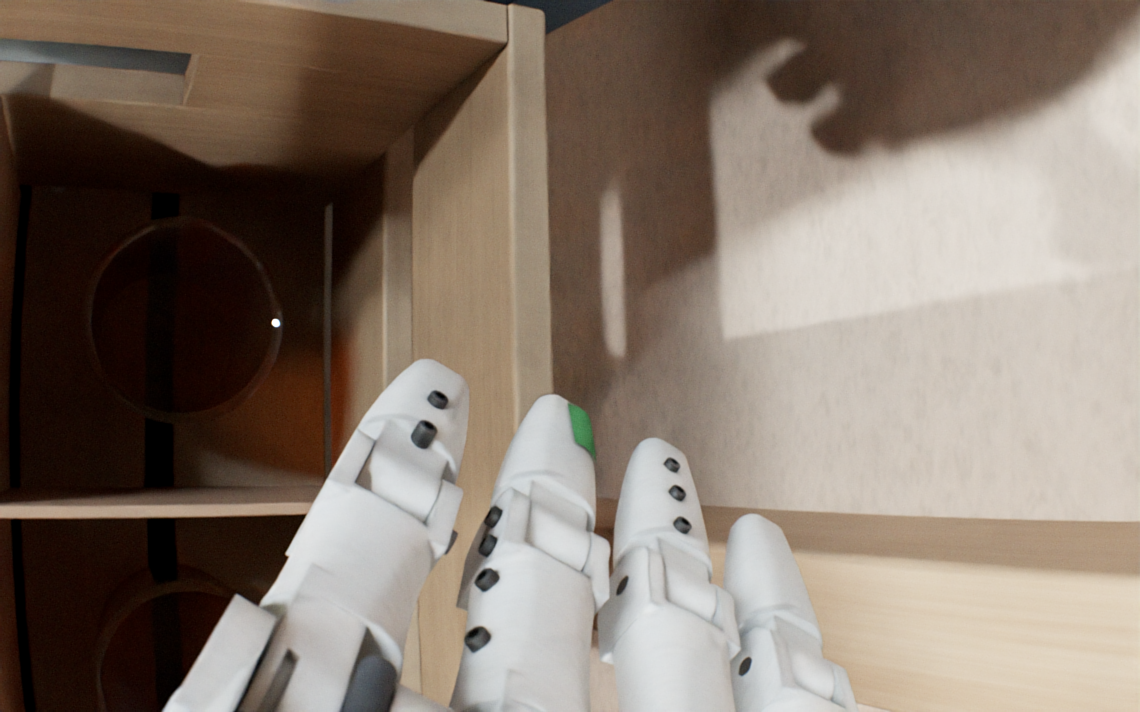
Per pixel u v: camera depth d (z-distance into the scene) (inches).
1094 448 9.18
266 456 12.09
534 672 3.17
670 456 5.80
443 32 7.43
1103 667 5.75
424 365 4.90
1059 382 9.64
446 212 8.83
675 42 16.54
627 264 17.88
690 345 16.05
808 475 13.36
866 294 12.43
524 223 7.61
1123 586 5.69
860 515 11.98
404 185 10.74
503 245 7.67
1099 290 9.17
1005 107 10.28
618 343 18.10
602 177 18.77
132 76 8.43
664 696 3.62
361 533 3.32
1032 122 9.93
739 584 5.17
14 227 10.09
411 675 10.18
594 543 4.29
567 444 5.04
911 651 7.45
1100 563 6.26
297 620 2.70
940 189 11.25
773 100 14.17
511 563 3.82
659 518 4.97
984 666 6.74
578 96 19.72
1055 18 9.52
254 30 7.10
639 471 5.55
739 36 14.90
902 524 10.46
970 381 10.81
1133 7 8.54
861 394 12.48
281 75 8.11
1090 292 9.28
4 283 9.33
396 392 4.50
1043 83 9.75
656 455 5.72
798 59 13.63
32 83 7.90
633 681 3.85
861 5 12.40
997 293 10.46
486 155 8.04
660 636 4.00
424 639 9.15
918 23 11.47
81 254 11.04
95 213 11.18
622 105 18.14
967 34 10.74
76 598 10.58
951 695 7.01
